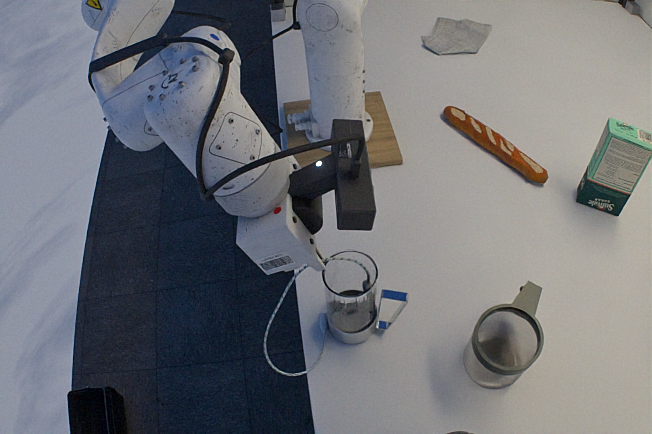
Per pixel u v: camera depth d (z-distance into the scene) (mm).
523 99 957
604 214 767
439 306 681
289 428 1344
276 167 415
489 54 1060
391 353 641
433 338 651
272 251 445
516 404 583
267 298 1619
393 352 642
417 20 1158
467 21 1153
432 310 677
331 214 788
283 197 440
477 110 935
